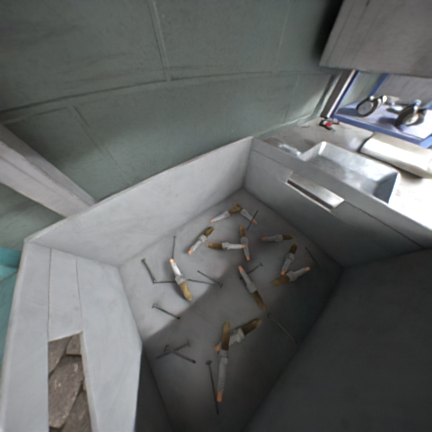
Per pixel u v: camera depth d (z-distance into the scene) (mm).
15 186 155
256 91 390
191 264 225
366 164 376
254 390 132
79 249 150
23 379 61
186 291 191
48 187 179
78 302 119
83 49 156
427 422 50
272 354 151
